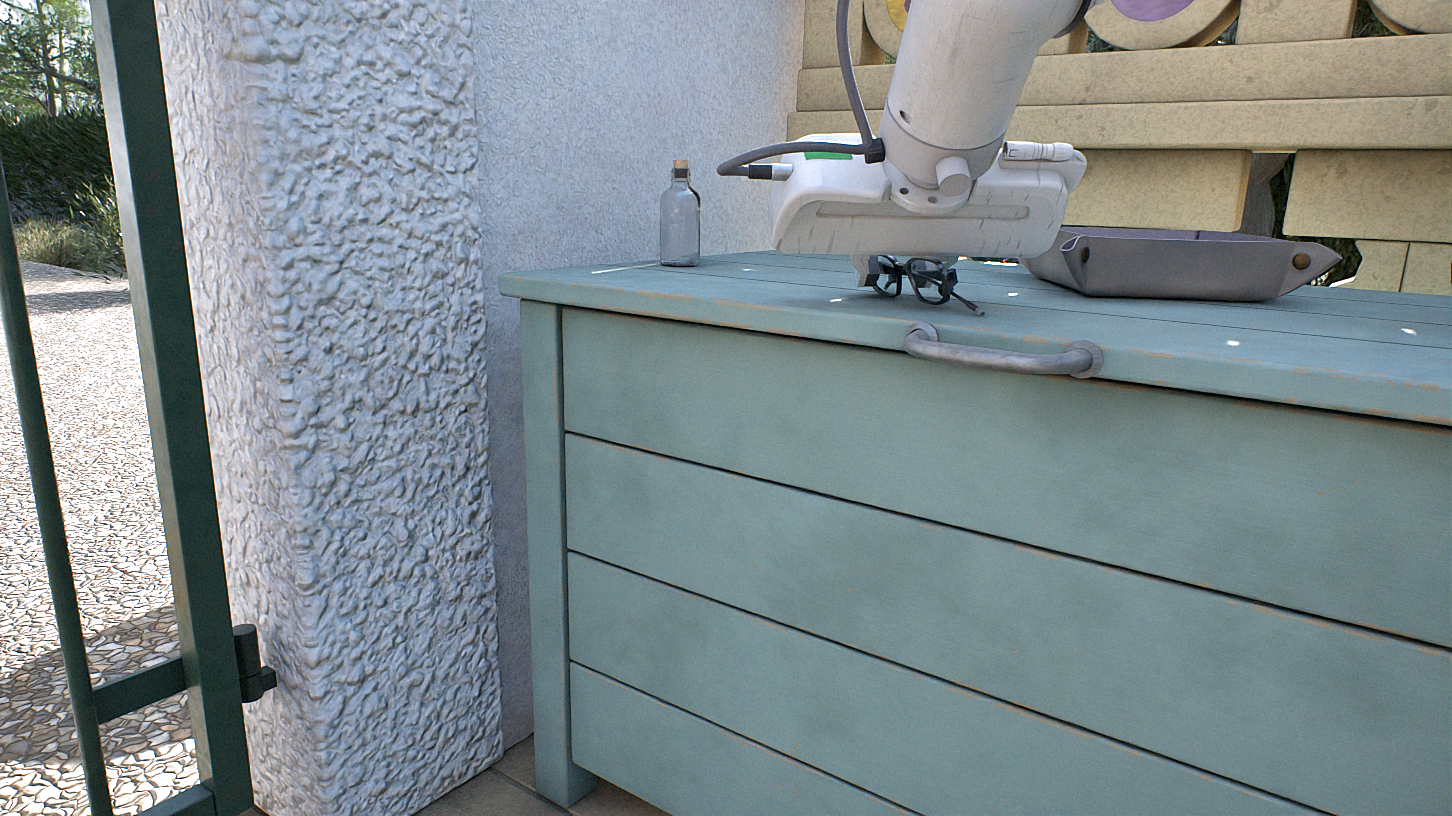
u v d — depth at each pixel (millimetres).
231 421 772
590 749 876
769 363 667
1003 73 489
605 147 969
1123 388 526
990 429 578
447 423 846
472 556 898
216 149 701
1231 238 789
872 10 1126
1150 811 565
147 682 734
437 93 778
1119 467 536
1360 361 473
